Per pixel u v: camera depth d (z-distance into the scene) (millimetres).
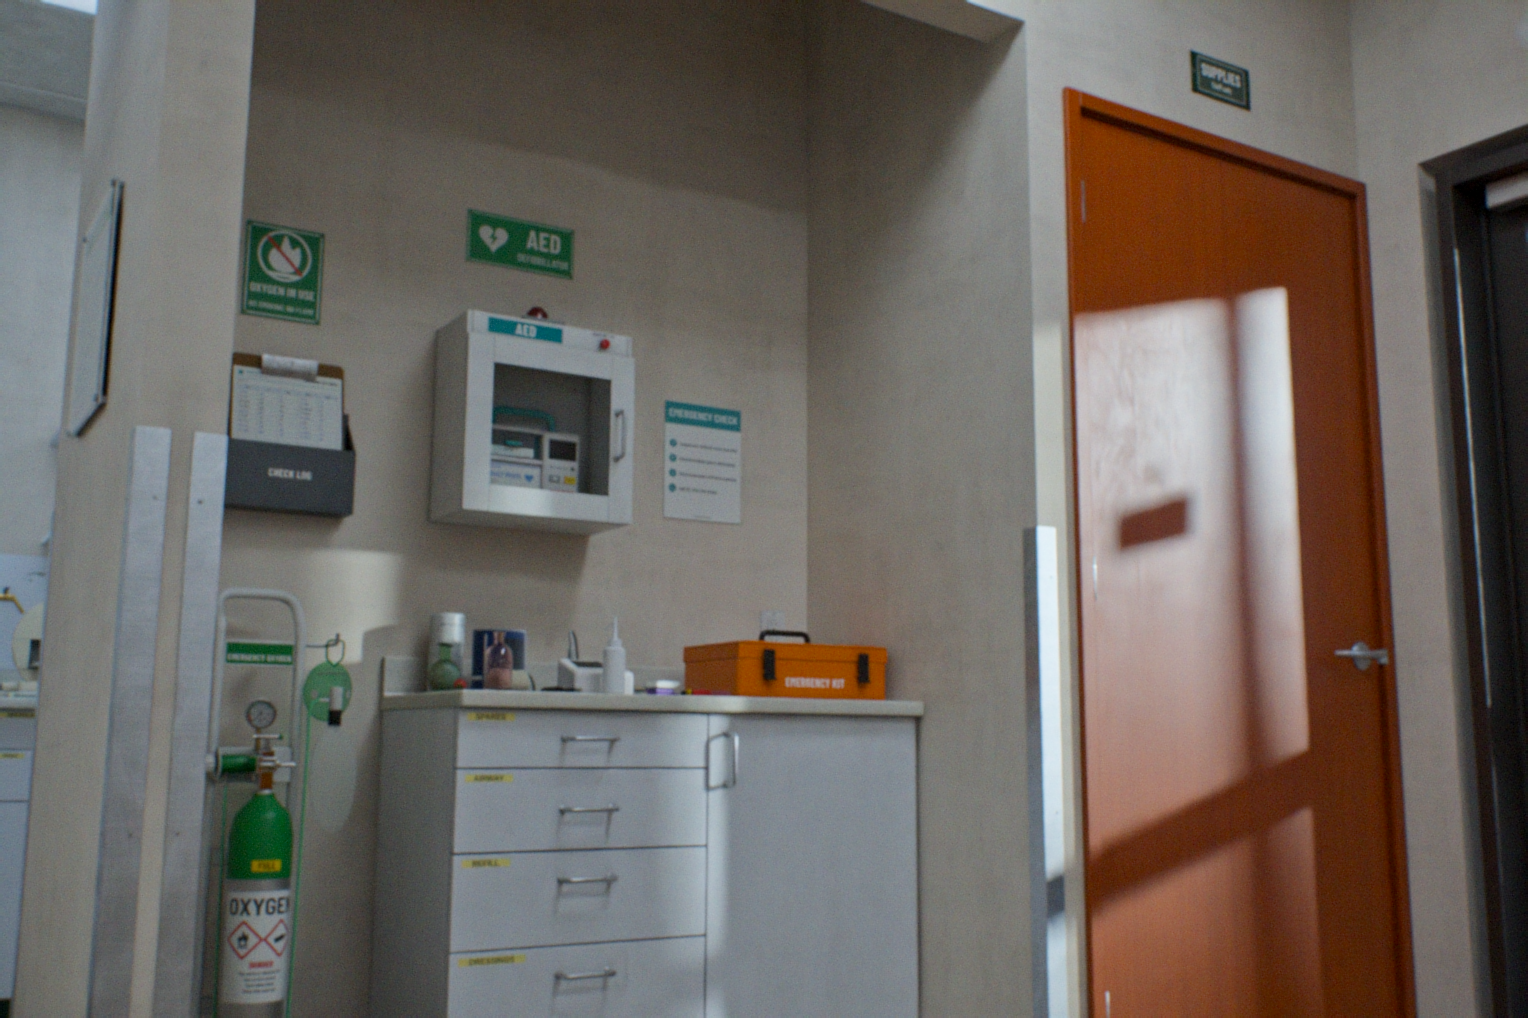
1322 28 3651
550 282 3345
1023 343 3007
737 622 3489
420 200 3203
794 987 2930
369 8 3199
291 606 2859
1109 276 3126
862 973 3020
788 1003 2918
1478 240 3460
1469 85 3414
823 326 3650
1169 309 3213
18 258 4721
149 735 2001
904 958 3080
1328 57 3648
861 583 3414
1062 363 3017
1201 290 3277
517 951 2636
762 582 3541
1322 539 3387
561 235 3372
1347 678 3368
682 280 3534
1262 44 3514
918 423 3284
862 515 3435
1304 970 3162
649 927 2780
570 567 3277
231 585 2884
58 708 2501
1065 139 3097
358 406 3068
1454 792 3288
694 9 3659
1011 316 3047
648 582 3376
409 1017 2710
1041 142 3070
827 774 3039
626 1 3555
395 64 3214
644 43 3566
